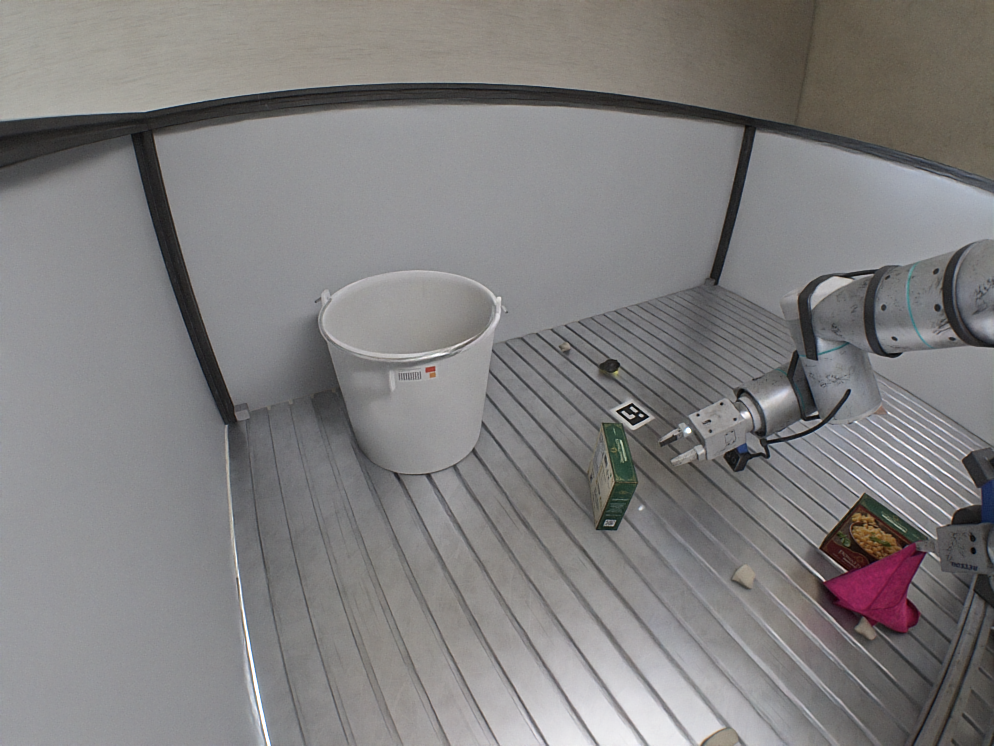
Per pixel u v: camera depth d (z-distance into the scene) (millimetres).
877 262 919
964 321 258
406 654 488
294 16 643
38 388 222
